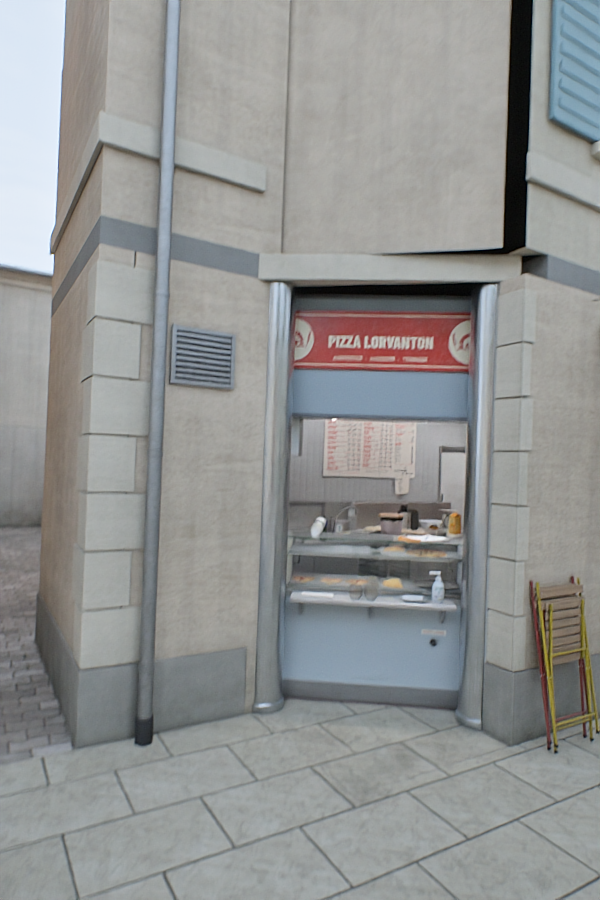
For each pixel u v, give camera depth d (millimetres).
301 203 3735
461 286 3642
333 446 6152
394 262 3565
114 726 3190
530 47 3397
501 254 3504
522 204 3403
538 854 2383
